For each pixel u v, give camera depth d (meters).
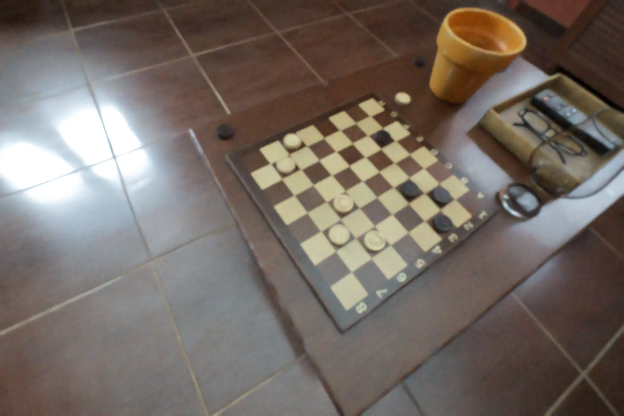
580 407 0.685
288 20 1.441
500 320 0.778
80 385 0.643
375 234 0.401
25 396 0.624
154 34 1.312
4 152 0.940
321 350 0.342
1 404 0.611
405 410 0.662
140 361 0.675
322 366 0.334
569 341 0.762
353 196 0.439
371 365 0.338
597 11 1.084
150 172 0.939
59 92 1.092
